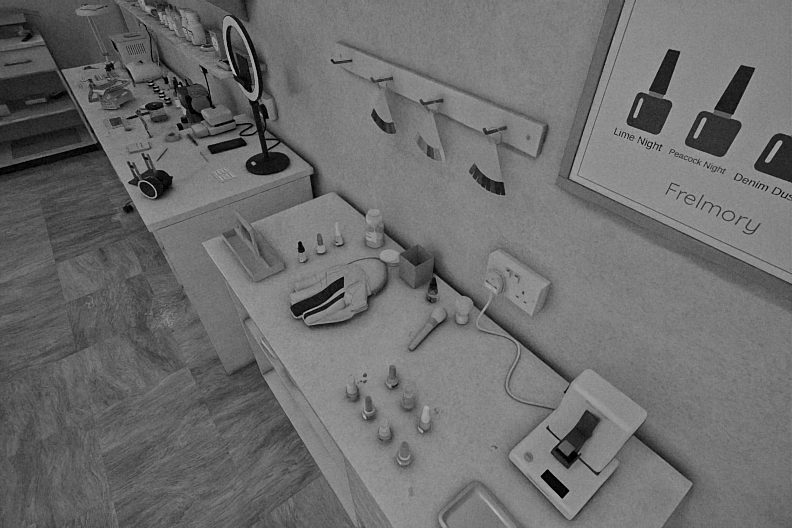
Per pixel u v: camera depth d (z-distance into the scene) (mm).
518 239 916
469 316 1098
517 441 849
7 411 1833
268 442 1722
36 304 2308
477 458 825
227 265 1254
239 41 1733
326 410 903
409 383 951
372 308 1122
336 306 1085
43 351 2071
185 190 1495
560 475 767
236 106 2138
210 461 1666
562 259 840
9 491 1588
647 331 753
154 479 1617
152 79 2772
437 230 1153
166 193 1482
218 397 1876
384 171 1246
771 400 630
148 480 1614
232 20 1274
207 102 2023
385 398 923
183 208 1411
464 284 1158
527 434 860
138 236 2755
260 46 1585
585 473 770
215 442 1723
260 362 1792
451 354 1009
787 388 605
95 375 1966
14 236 2765
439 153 928
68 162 3516
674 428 795
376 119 1089
